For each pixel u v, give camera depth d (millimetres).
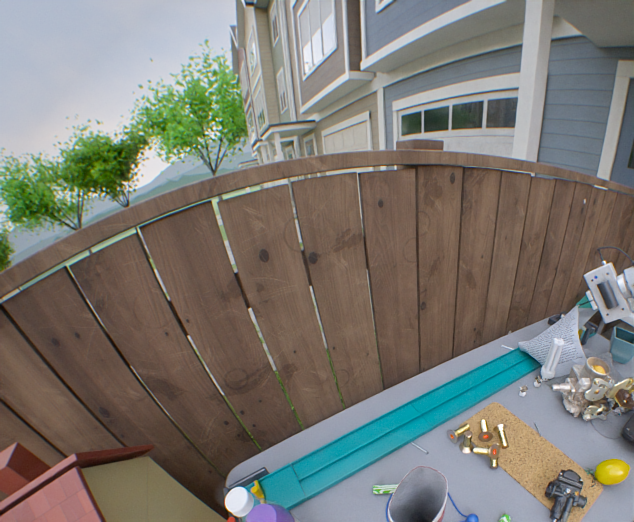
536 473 548
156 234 311
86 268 251
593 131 1655
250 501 285
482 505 506
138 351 395
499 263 900
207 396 560
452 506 504
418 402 672
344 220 527
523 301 1125
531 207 809
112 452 240
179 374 484
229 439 666
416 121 3002
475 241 779
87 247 232
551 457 574
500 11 1159
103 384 366
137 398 436
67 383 305
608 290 596
